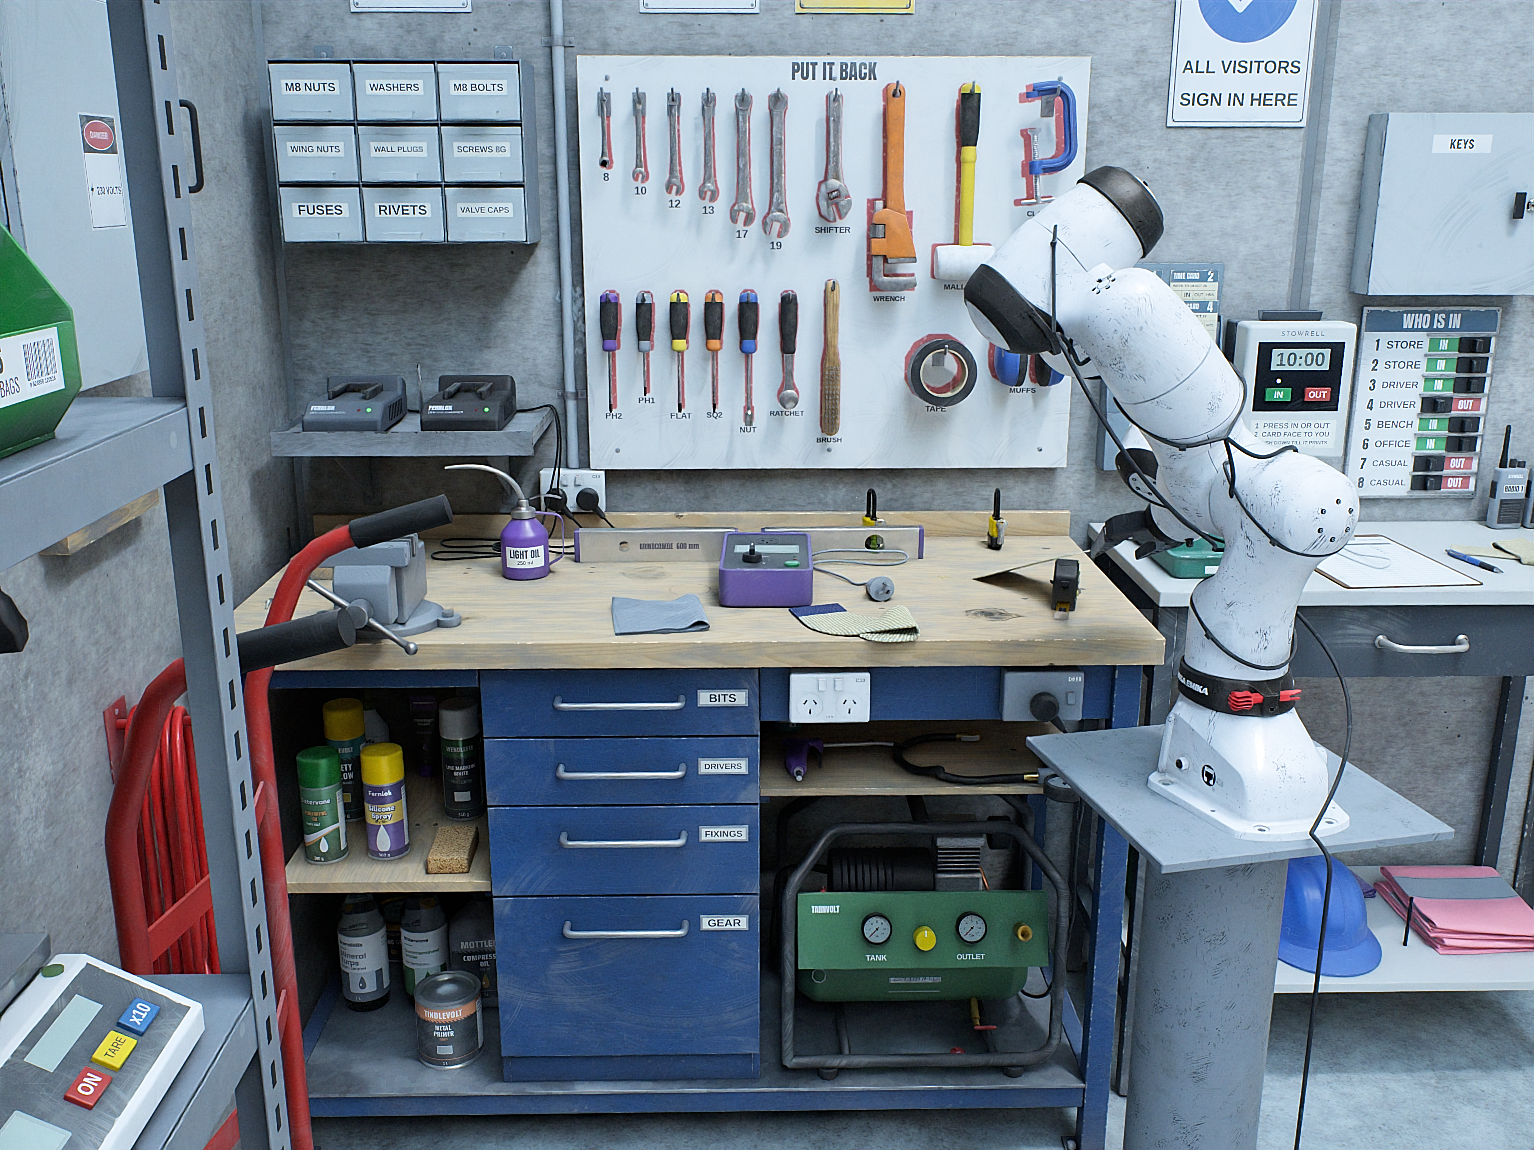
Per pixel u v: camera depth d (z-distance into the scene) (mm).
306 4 2321
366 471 2499
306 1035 2369
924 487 2567
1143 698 2689
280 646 1096
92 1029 882
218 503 943
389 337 2472
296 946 2521
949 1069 2270
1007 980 2325
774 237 2404
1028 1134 2329
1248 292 2483
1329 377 2408
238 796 979
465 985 2299
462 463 2536
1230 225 2451
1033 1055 2251
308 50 2341
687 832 2105
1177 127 2404
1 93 1303
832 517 2554
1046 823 2756
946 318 2448
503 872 2116
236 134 2237
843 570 2346
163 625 1940
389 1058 2298
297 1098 1648
